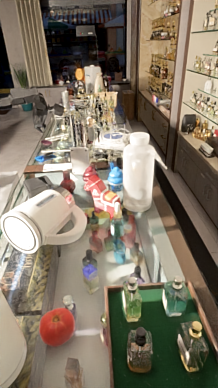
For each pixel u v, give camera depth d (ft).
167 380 1.311
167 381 1.307
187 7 7.197
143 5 12.638
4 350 1.238
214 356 1.403
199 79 7.826
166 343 1.471
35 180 3.218
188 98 8.110
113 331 1.543
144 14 12.837
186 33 7.531
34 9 15.531
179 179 9.048
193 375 1.327
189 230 6.604
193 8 6.861
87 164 3.355
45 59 16.819
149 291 1.780
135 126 14.836
